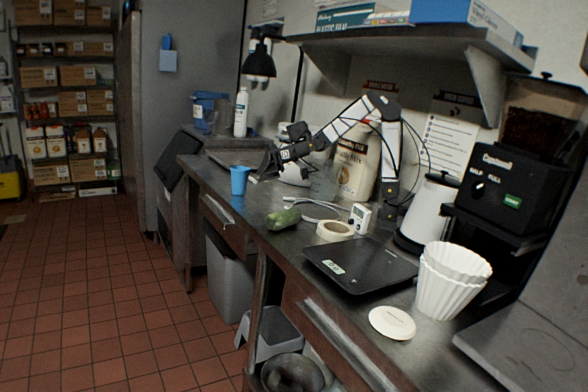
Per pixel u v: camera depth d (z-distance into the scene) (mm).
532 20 634
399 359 522
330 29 1114
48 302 1826
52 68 2664
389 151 909
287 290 824
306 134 1040
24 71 2550
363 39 868
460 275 548
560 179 563
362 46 991
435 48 767
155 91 1964
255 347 1188
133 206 2653
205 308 1974
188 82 2028
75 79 2822
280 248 827
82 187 3390
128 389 1398
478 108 842
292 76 1664
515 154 562
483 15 559
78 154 3177
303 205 1140
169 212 1915
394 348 545
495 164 602
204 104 1906
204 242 2029
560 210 632
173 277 2225
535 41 647
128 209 3182
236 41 2014
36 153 2957
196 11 1799
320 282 707
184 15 1782
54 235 2556
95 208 3129
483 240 825
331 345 629
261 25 1725
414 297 695
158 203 2238
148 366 1531
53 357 1480
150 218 2419
